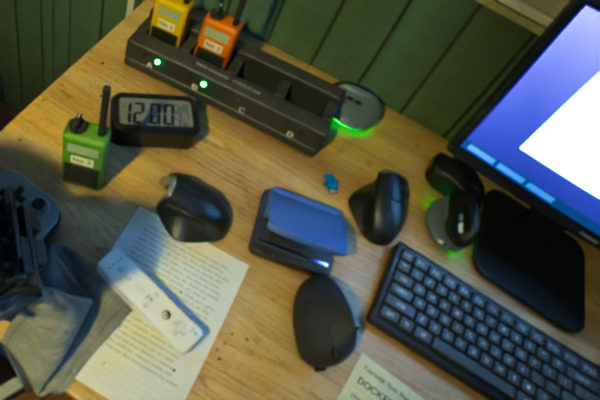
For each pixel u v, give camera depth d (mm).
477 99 704
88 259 604
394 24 726
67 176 654
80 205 654
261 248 611
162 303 544
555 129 491
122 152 715
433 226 648
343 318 504
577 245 634
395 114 808
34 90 1543
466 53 672
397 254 610
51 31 1293
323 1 782
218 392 507
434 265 599
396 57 757
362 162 733
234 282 594
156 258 610
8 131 725
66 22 1232
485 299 566
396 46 746
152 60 785
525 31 591
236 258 617
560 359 511
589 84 442
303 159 730
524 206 679
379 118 799
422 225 662
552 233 629
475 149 579
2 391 1002
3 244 355
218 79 741
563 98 469
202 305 573
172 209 628
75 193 665
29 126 734
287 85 745
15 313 478
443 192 696
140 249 617
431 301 562
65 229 629
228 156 724
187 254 616
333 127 777
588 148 473
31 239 363
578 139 476
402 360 532
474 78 686
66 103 769
